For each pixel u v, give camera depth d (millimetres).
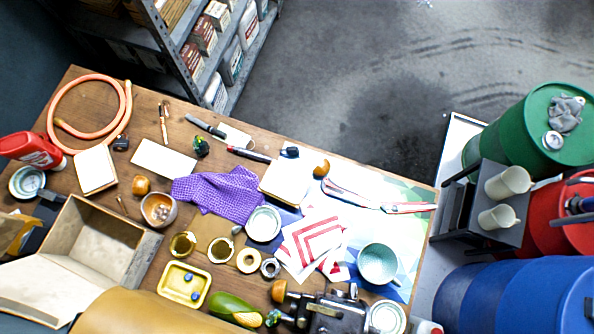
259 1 1859
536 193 1466
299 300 767
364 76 2049
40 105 1189
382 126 1962
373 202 923
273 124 1944
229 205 917
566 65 2127
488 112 2009
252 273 874
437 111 1999
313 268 876
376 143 1931
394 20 2169
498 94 2046
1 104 1064
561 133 1341
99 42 1365
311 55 2077
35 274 691
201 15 1361
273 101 1984
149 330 352
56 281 697
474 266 1617
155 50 1118
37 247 836
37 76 1140
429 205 930
